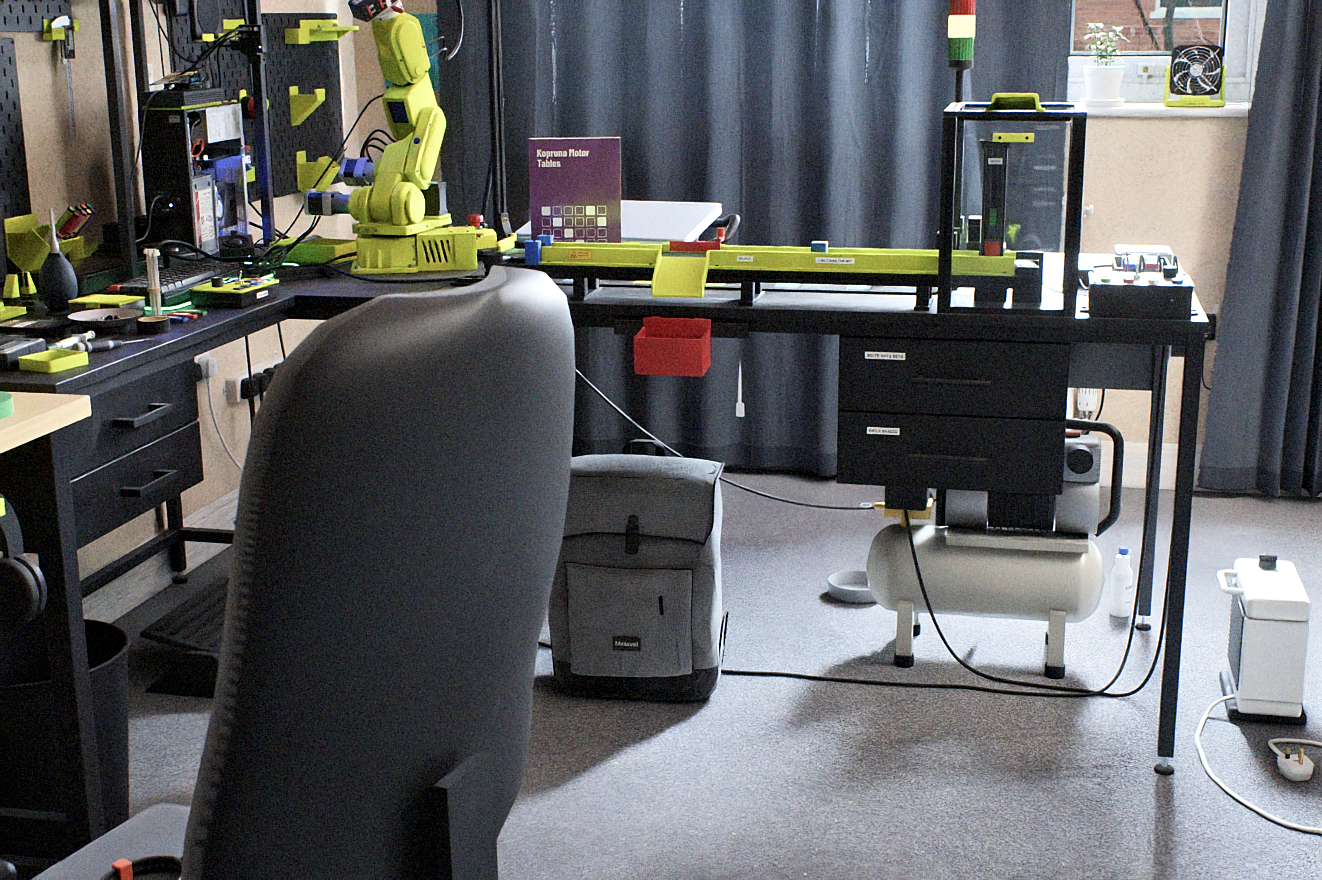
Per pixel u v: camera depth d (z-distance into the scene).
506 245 2.804
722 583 3.661
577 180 3.047
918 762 2.778
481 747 1.310
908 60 4.117
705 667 2.987
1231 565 3.748
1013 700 3.024
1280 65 3.916
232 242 3.222
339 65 4.444
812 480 4.462
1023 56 4.061
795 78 4.216
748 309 2.670
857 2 4.125
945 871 2.424
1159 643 2.986
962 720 2.941
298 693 1.062
